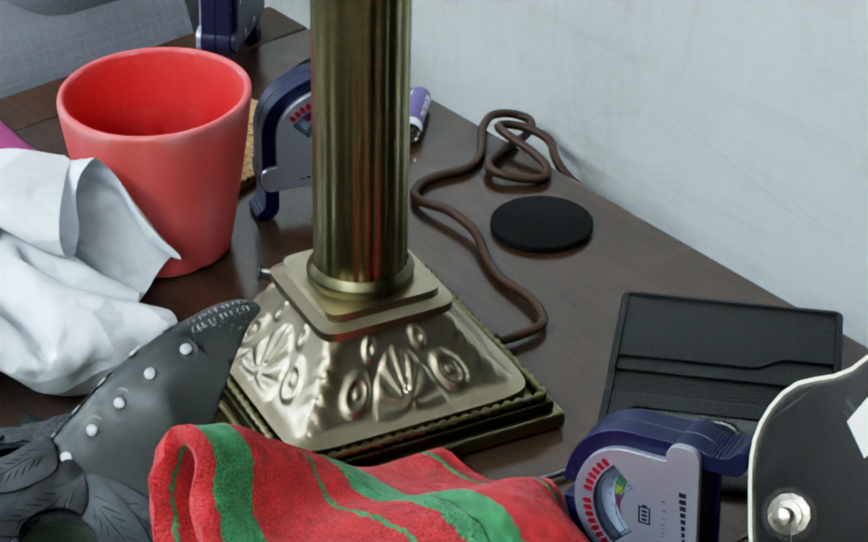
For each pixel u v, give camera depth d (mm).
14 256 1063
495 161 1237
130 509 893
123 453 895
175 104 1173
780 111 1126
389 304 997
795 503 721
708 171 1192
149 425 892
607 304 1111
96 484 895
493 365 1018
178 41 1383
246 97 1108
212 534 850
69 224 1086
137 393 892
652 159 1228
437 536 875
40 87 1340
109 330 1032
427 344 1009
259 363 1031
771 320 1082
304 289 1010
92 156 1099
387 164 959
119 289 1084
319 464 927
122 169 1095
